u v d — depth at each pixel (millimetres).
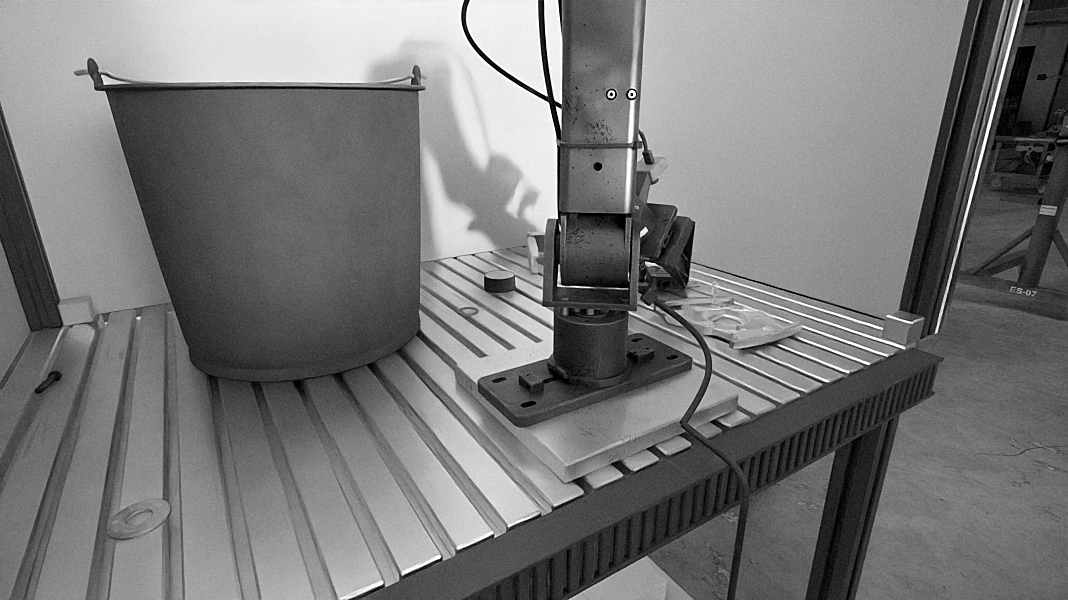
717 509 416
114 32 636
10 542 335
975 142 546
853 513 682
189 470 400
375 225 519
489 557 325
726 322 657
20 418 470
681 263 742
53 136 633
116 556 324
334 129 464
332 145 467
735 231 820
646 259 698
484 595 308
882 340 605
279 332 505
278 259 479
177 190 457
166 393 515
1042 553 1431
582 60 406
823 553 729
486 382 466
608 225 440
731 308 681
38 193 639
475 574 313
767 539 1485
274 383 523
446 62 847
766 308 700
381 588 306
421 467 401
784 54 708
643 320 671
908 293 606
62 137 637
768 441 432
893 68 606
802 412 472
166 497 379
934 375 571
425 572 315
